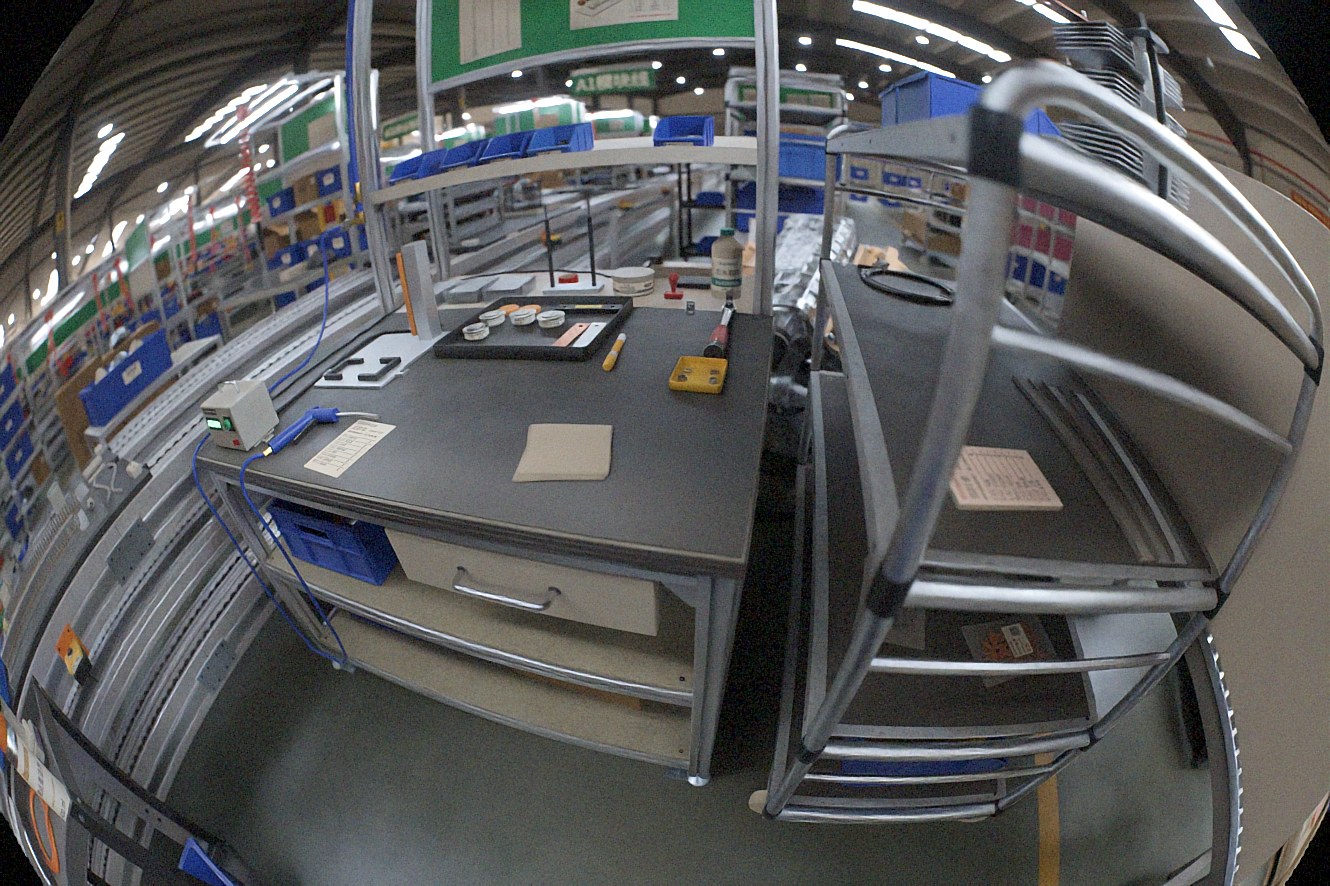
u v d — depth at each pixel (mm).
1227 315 301
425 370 892
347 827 786
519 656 766
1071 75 120
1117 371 217
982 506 413
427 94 1088
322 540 829
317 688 1094
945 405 269
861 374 643
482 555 621
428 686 1005
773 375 1571
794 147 2072
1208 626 336
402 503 577
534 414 732
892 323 810
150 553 659
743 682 1175
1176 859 353
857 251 1788
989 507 413
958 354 248
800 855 803
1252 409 269
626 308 1041
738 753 1020
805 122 2888
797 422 1786
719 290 1128
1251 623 232
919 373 647
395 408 775
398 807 862
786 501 1635
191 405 1155
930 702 587
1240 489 302
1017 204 3603
